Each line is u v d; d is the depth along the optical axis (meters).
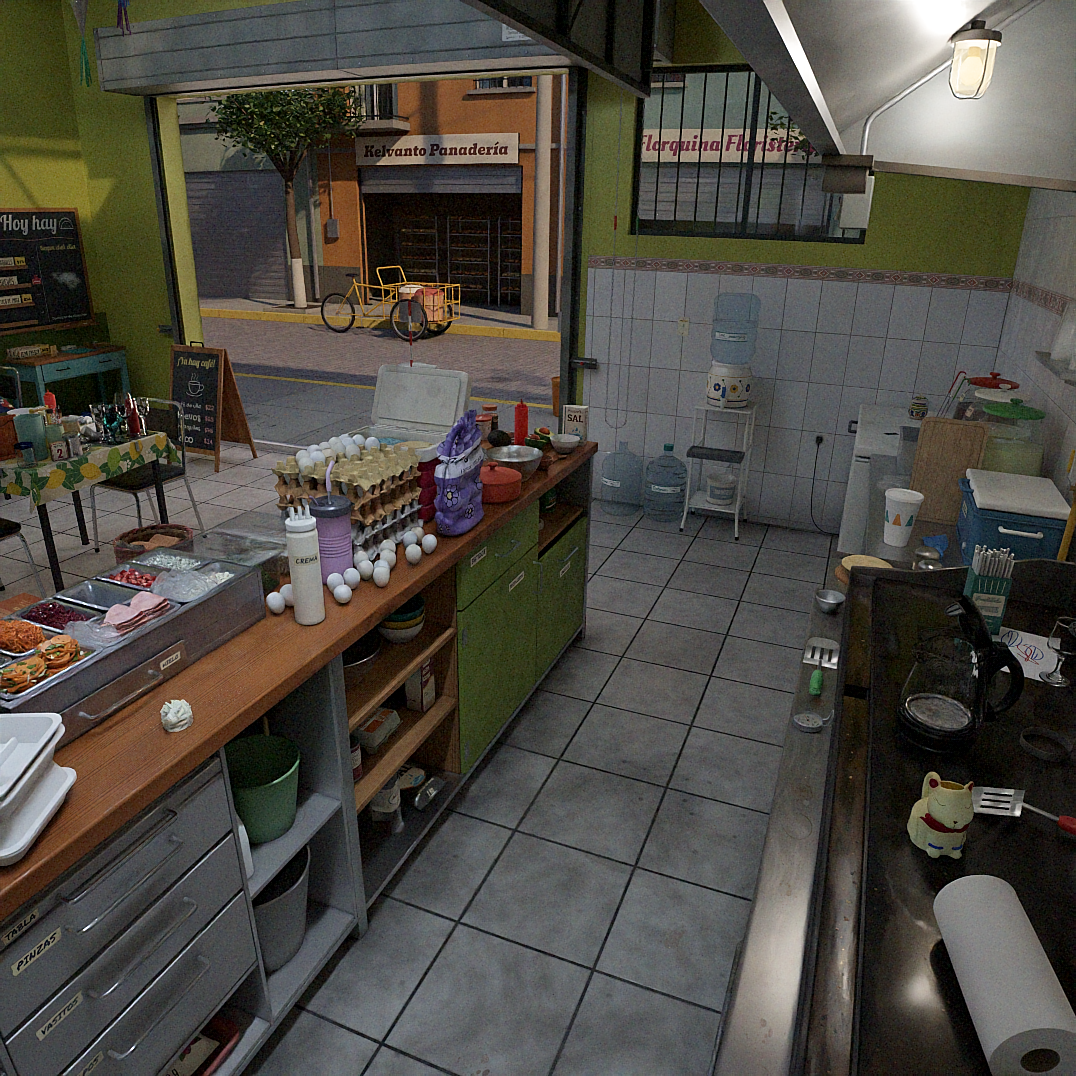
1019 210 4.079
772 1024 1.020
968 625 1.454
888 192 4.285
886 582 2.162
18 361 5.880
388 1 4.533
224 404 6.150
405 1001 1.958
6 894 1.067
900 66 1.613
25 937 1.127
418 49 4.573
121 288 6.580
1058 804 1.322
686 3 4.325
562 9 2.091
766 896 1.225
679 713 3.168
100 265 6.583
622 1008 1.954
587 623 3.861
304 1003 1.942
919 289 4.390
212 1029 1.736
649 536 4.939
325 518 1.926
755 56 0.755
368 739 2.219
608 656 3.573
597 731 3.046
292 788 1.774
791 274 4.618
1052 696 1.639
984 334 4.343
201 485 5.685
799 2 0.888
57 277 6.234
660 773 2.818
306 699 1.839
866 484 3.806
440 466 2.256
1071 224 3.048
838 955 1.078
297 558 1.741
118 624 1.501
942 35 1.541
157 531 2.180
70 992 1.219
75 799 1.244
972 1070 0.888
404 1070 1.790
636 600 4.105
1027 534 2.325
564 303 5.127
